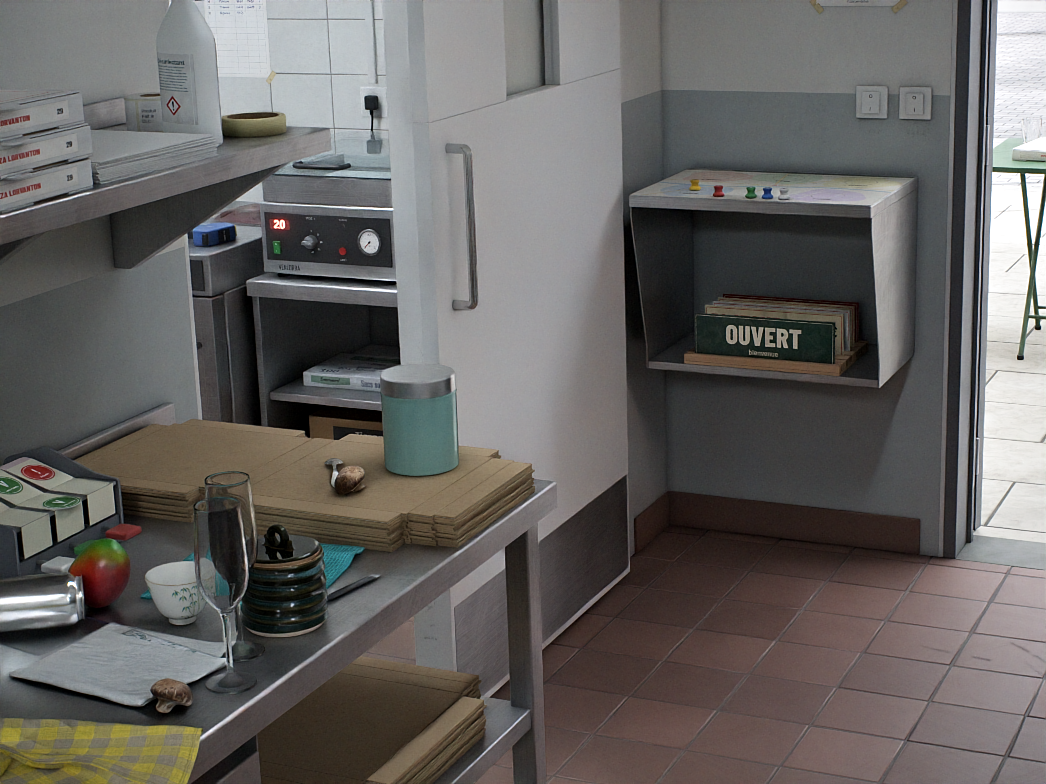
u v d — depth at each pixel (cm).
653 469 520.8
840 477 509.2
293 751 267.7
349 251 489.6
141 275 304.8
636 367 503.0
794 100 488.3
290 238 496.2
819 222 493.7
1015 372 676.6
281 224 496.2
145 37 300.6
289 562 229.0
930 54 470.8
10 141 220.0
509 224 413.8
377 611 239.0
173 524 272.8
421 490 269.8
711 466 524.4
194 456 289.0
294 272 498.6
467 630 411.6
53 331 286.3
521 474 277.0
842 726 408.2
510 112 409.5
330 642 229.5
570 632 462.5
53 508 253.2
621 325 477.0
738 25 489.5
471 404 404.4
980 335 504.9
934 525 501.5
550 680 435.9
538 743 294.4
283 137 274.9
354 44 538.0
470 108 392.4
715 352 480.3
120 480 278.7
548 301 435.7
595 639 457.7
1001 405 636.8
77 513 256.9
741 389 514.8
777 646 450.3
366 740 270.3
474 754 277.8
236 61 555.5
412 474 275.8
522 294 422.8
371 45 534.2
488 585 419.3
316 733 273.0
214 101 265.9
